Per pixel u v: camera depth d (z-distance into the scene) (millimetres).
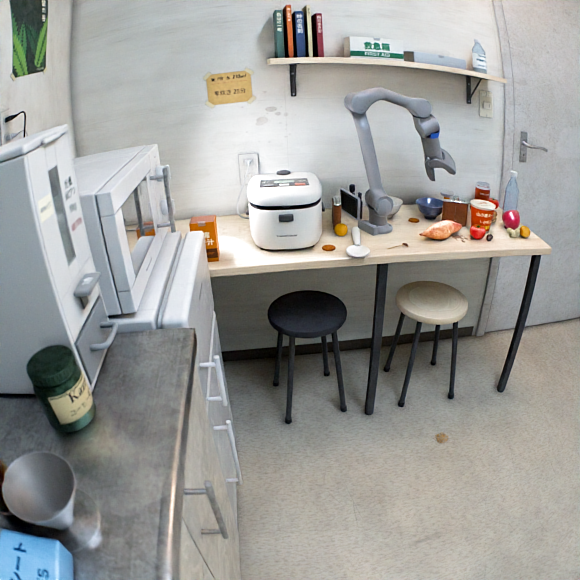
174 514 452
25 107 981
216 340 1283
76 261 612
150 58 1319
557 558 935
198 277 1011
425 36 1345
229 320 1927
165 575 373
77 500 448
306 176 1382
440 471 1422
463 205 1451
